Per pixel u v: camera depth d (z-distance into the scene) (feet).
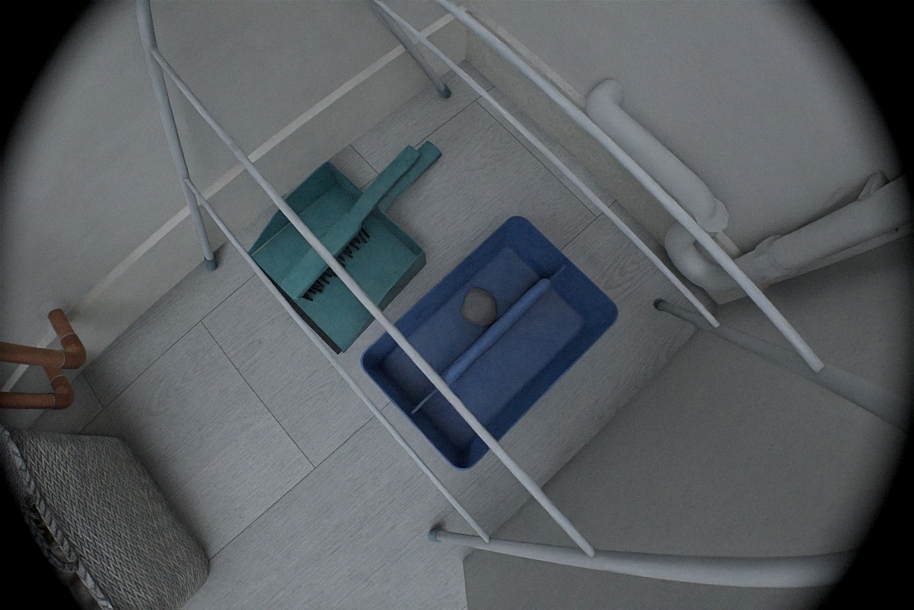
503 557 1.618
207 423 2.005
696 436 1.295
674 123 1.639
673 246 1.906
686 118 1.573
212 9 1.209
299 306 2.117
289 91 1.746
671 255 1.962
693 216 1.659
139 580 1.380
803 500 0.746
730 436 1.145
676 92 1.523
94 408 2.004
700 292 2.161
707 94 1.420
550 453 2.003
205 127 1.574
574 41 1.738
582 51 1.746
